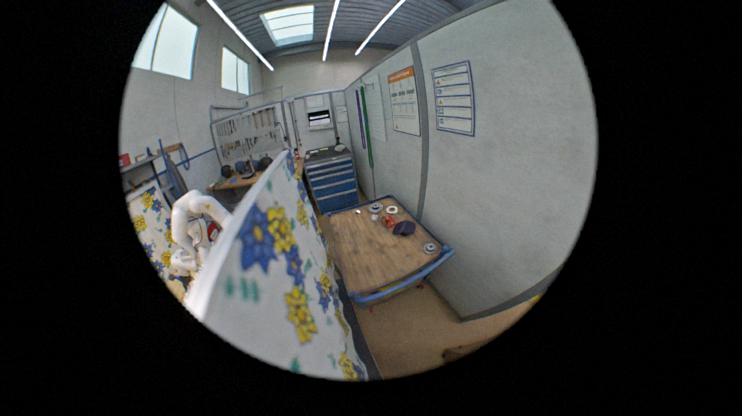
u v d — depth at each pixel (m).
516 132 0.231
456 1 1.768
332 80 5.789
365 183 2.241
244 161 2.026
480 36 0.242
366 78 1.324
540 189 0.134
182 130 0.865
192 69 0.932
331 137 2.491
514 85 0.201
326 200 1.988
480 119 0.371
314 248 0.411
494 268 0.215
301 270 0.224
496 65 0.238
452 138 0.533
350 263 0.567
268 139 2.115
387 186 1.382
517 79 0.183
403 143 0.961
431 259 0.468
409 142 0.887
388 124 1.119
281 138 2.207
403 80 0.779
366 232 0.804
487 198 0.356
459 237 0.486
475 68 0.325
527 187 0.186
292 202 0.367
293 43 4.227
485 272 0.251
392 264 0.525
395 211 0.950
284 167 0.385
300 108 2.213
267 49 3.918
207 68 1.321
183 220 0.159
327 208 2.022
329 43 4.918
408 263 0.506
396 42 5.510
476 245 0.364
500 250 0.227
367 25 3.867
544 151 0.131
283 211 0.290
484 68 0.289
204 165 1.339
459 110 0.459
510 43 0.152
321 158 1.876
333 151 2.136
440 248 0.534
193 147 1.110
